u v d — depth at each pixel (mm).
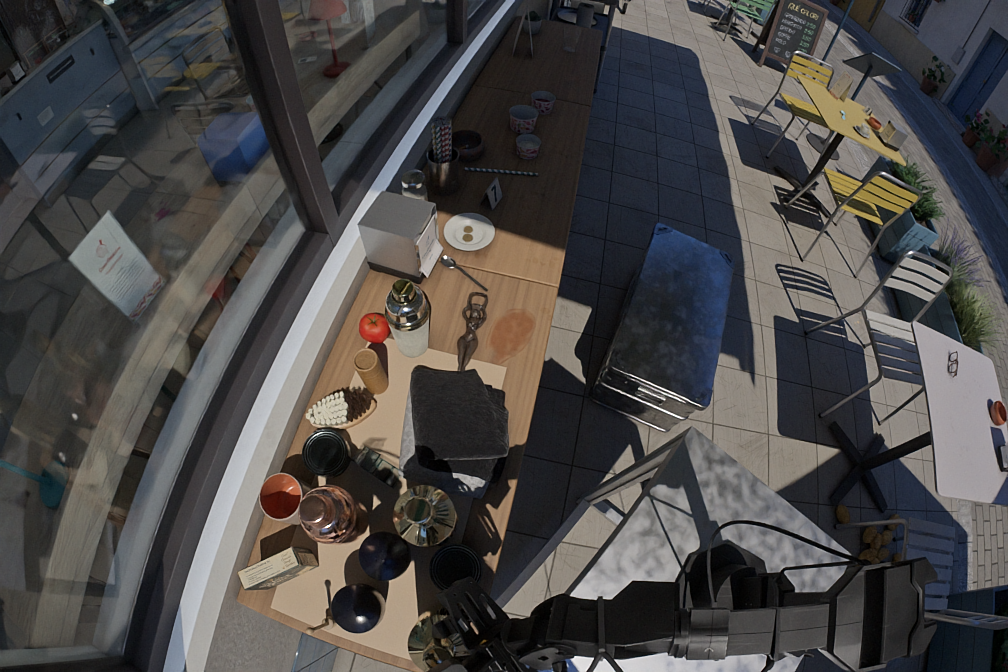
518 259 976
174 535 544
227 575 564
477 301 911
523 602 1356
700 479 710
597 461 1648
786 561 624
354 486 698
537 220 1043
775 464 1650
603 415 1751
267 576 528
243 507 630
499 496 708
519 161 1161
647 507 683
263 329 757
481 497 692
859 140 1883
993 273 2602
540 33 1673
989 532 1350
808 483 1600
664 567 628
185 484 592
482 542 665
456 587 390
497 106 1309
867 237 2522
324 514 496
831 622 240
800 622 252
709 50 3940
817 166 2449
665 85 3297
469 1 1408
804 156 2971
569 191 1107
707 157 2763
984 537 1341
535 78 1430
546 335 878
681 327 1585
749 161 2806
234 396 684
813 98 2076
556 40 1641
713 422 1752
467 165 1139
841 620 235
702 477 712
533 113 1234
